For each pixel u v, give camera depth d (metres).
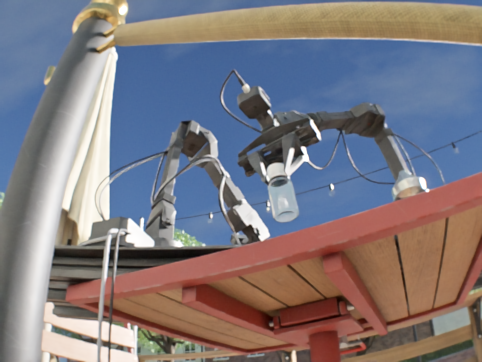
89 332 0.976
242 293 0.557
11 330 0.163
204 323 0.722
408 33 0.162
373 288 0.598
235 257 0.447
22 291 0.181
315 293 0.585
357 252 0.451
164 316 0.668
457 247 0.482
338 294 0.604
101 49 0.318
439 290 0.691
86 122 1.625
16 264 0.186
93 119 1.655
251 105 0.627
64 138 0.254
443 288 0.682
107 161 1.688
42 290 0.198
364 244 0.431
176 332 0.778
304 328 0.618
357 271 0.512
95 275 0.548
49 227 0.220
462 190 0.348
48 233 0.217
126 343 1.093
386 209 0.385
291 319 0.628
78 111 0.277
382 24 0.166
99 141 1.703
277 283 0.526
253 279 0.505
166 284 0.476
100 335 0.413
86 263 0.559
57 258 0.560
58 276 0.542
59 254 0.560
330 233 0.404
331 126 0.846
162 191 0.829
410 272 0.549
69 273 0.546
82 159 1.501
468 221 0.408
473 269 0.563
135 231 0.597
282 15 0.197
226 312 0.536
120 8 0.383
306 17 0.189
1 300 0.169
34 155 0.230
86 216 1.406
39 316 0.188
